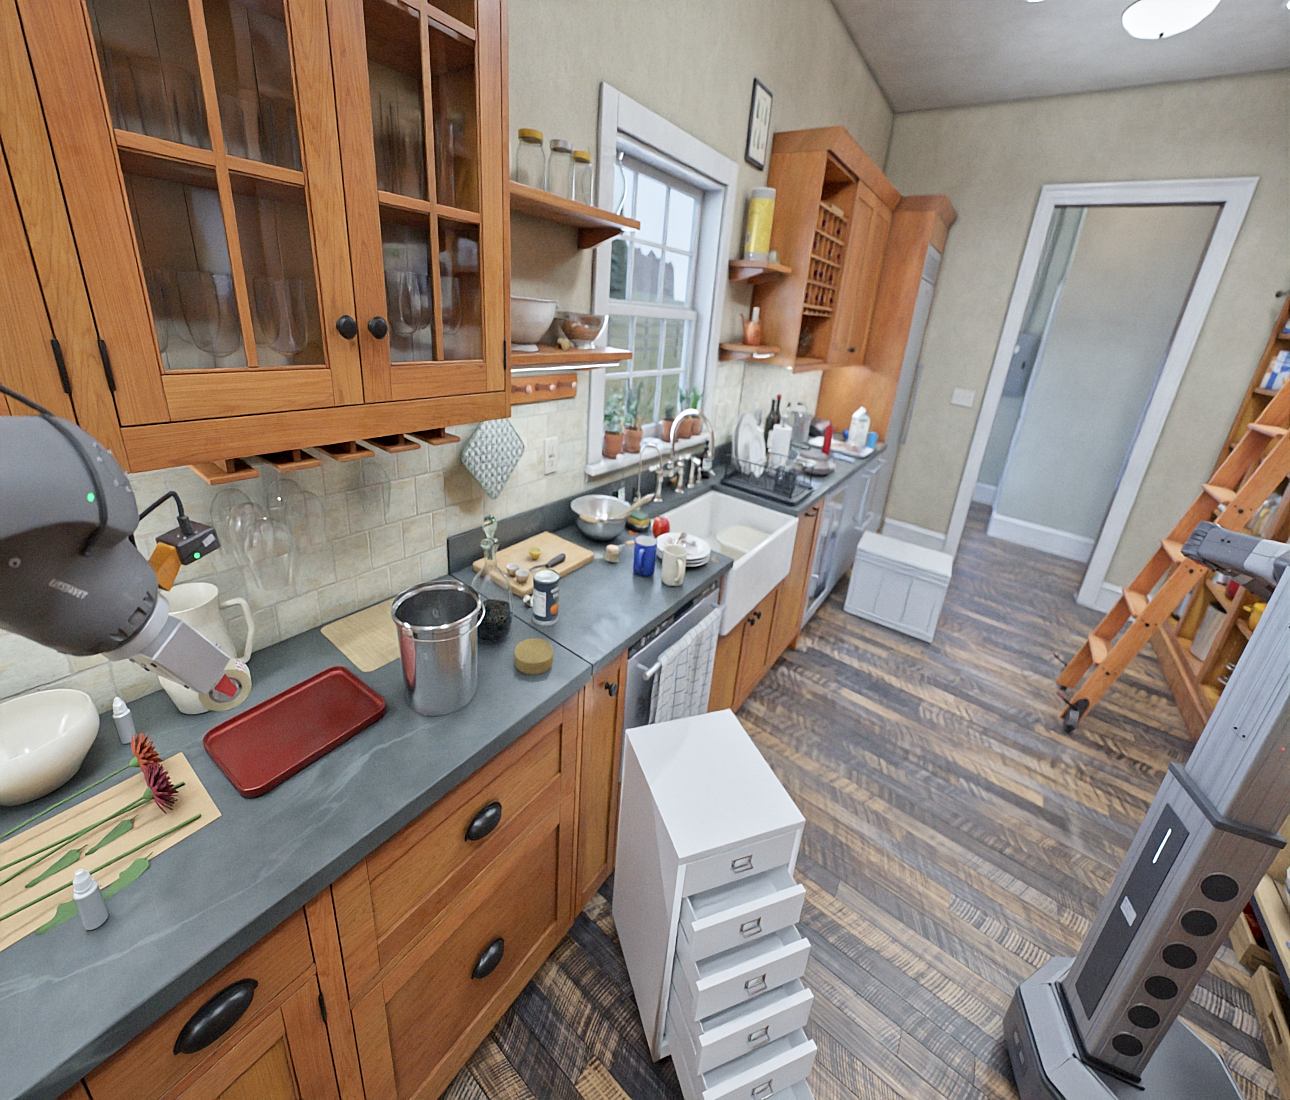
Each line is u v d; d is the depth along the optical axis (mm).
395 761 996
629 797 1491
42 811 846
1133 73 3344
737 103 2395
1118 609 2927
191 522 612
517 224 1575
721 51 2203
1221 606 3195
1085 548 5086
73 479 422
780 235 2820
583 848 1562
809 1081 1437
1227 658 2927
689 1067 1254
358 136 883
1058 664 3428
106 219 672
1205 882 1085
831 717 2768
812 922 1817
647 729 1504
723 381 2924
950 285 4360
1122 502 3967
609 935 1720
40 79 604
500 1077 1387
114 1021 624
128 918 721
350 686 1156
